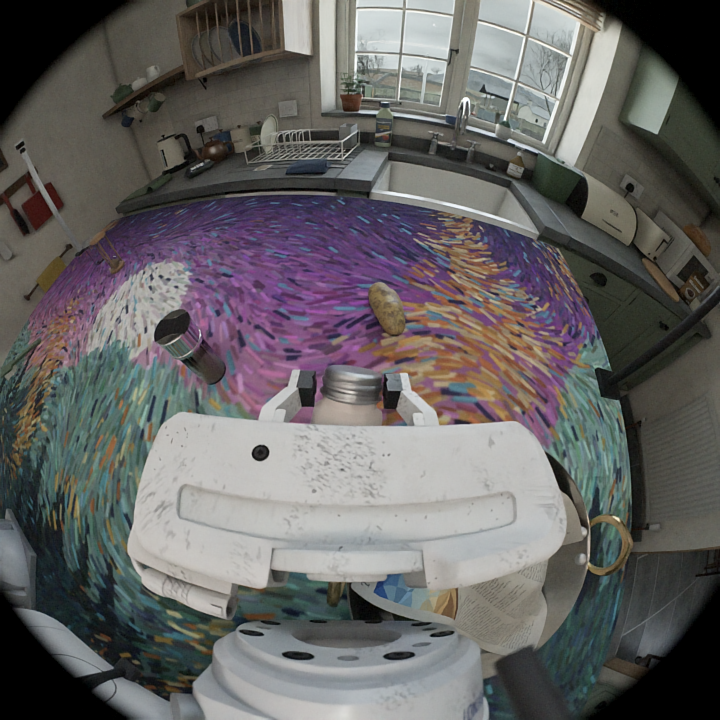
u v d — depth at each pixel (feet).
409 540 0.243
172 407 0.961
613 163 1.820
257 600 0.588
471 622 0.493
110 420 0.887
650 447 2.641
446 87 2.425
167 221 1.951
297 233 1.653
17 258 1.287
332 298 1.310
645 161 1.398
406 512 0.271
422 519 0.264
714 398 1.326
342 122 2.819
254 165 2.468
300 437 0.339
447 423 0.977
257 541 0.223
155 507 0.222
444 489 0.288
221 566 0.191
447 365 1.118
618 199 1.925
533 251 1.727
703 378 1.649
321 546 0.228
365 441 0.342
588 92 1.259
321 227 1.696
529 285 1.468
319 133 2.981
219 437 0.324
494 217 2.059
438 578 0.194
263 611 0.566
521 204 2.373
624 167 1.745
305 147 2.900
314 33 1.469
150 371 1.050
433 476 0.302
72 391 0.937
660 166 1.257
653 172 1.430
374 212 1.842
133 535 0.210
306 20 1.186
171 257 1.568
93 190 2.402
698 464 1.338
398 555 0.201
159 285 1.396
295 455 0.317
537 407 1.010
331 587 0.389
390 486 0.291
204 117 2.619
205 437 0.320
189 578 0.193
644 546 1.860
